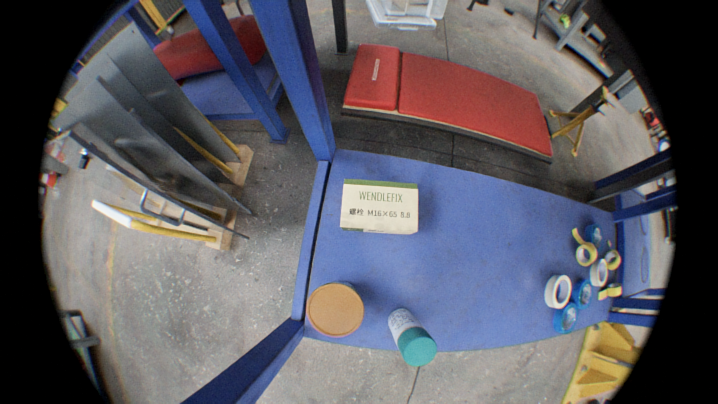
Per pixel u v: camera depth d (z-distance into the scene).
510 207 0.544
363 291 0.502
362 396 0.576
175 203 0.312
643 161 0.369
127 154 0.317
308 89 0.303
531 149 0.685
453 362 0.600
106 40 0.506
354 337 0.475
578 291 0.440
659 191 0.407
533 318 0.463
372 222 0.465
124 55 0.194
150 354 0.567
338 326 0.396
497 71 0.903
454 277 0.505
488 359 0.592
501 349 0.598
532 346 0.587
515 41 1.008
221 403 0.134
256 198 0.744
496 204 0.547
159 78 0.291
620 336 0.379
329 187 0.561
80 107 0.127
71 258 0.649
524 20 1.140
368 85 0.692
